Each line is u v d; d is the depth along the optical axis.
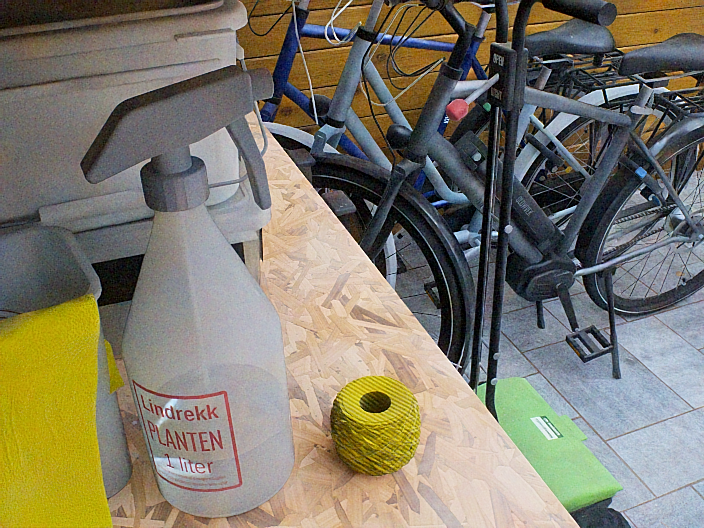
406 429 0.455
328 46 2.304
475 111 2.198
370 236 1.574
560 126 1.988
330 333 0.614
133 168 0.516
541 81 1.883
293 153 1.239
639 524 1.552
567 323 2.220
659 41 2.777
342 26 2.288
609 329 2.185
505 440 0.497
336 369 0.571
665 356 2.060
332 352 0.591
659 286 2.384
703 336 2.136
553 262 1.869
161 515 0.449
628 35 2.708
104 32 0.451
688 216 1.916
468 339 1.591
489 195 1.143
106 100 0.482
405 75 1.518
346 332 0.615
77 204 0.496
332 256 0.730
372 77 1.684
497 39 1.014
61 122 0.478
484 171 1.589
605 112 1.643
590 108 1.618
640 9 2.670
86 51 0.452
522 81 1.005
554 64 1.850
